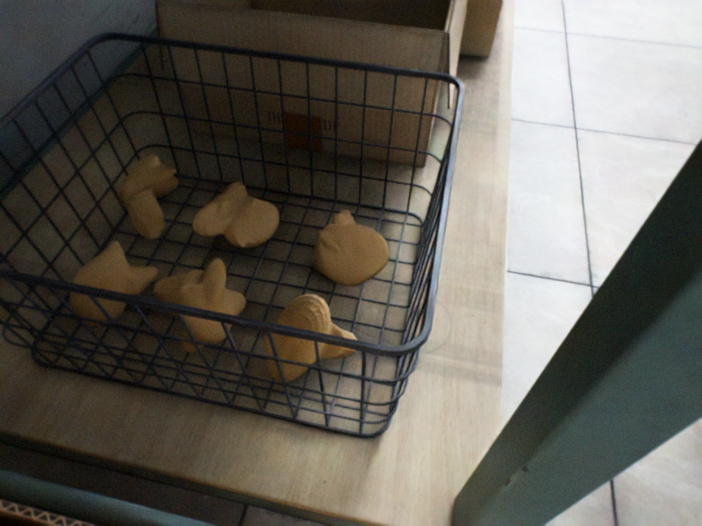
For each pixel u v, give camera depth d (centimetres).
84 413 42.0
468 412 42.2
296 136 62.3
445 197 34.2
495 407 42.5
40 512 21.4
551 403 19.2
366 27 49.6
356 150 62.0
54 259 46.8
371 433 40.6
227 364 44.9
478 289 50.3
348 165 62.2
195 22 52.9
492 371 44.6
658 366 13.7
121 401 42.6
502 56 79.0
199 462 39.5
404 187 59.7
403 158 61.4
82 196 58.4
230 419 41.7
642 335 13.0
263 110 60.5
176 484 41.9
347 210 53.4
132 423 41.4
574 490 22.2
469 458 39.8
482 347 46.2
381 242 47.2
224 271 43.4
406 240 54.4
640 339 13.1
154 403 42.6
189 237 53.8
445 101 71.1
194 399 42.5
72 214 56.5
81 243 53.8
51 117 69.8
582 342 17.1
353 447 40.3
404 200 58.3
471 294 49.9
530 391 22.4
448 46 49.9
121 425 41.3
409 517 37.1
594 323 16.3
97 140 65.0
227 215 51.5
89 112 68.9
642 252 13.8
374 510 37.4
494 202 58.2
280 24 51.2
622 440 17.5
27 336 46.6
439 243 31.5
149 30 88.5
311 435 40.9
